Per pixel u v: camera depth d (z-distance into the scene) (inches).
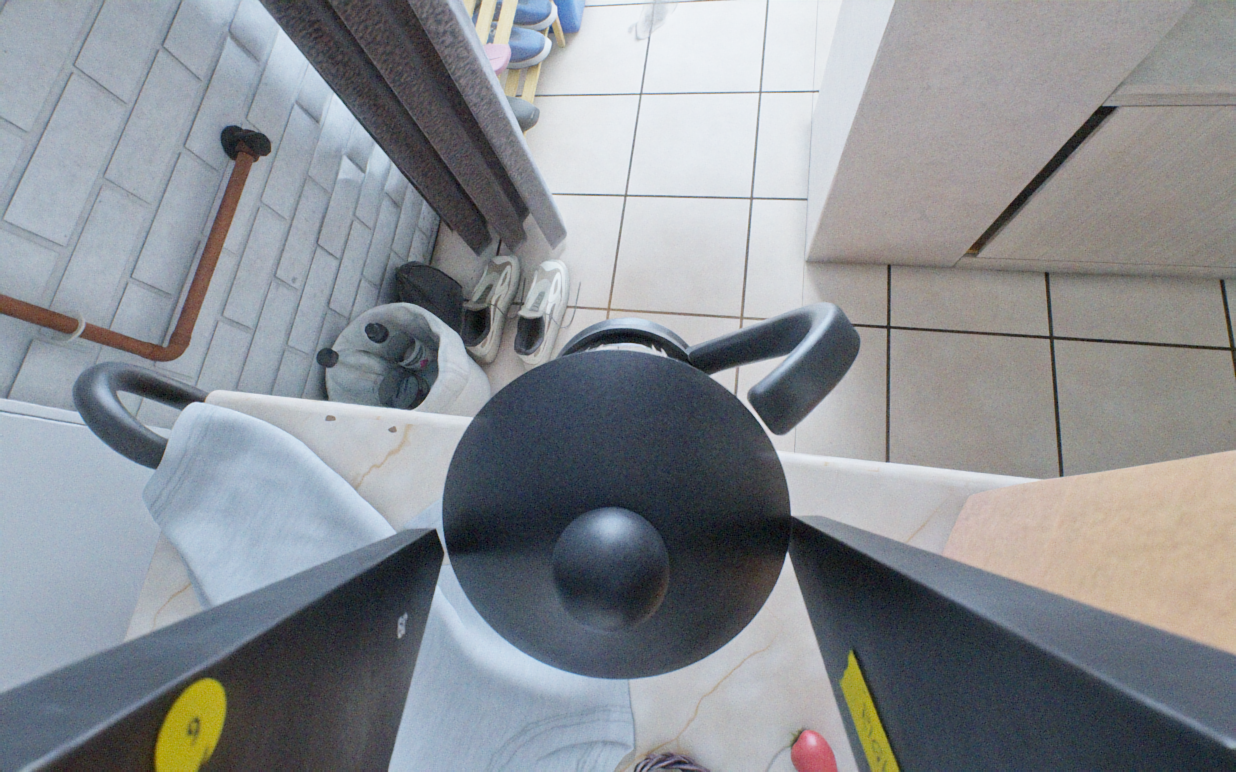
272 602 2.83
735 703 12.92
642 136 60.28
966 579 2.85
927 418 47.29
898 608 3.04
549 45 57.50
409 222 55.87
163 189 31.96
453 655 13.68
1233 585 5.94
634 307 54.77
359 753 3.28
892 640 3.11
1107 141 33.68
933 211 42.74
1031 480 13.36
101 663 2.14
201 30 33.12
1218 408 43.86
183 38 32.09
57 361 27.42
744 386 50.71
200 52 33.18
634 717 13.19
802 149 56.55
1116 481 8.60
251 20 36.36
